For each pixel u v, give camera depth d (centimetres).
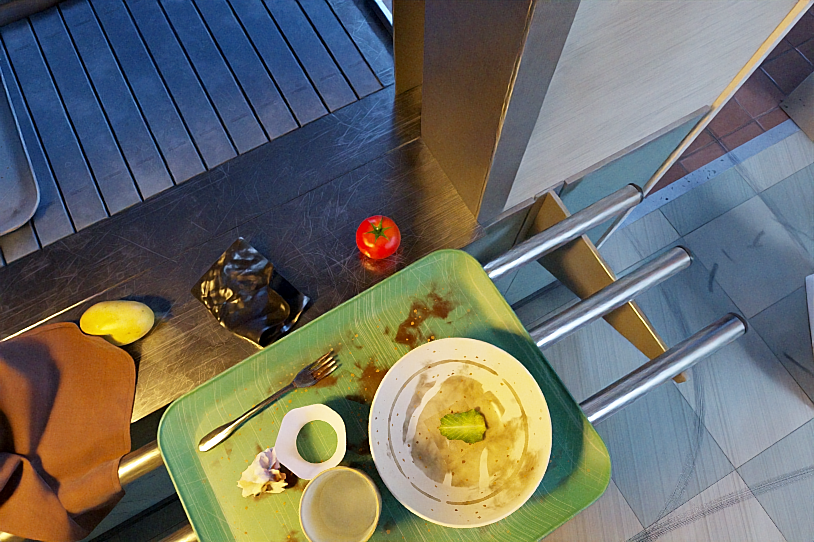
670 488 148.1
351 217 76.8
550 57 48.3
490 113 56.2
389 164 79.5
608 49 53.7
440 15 55.8
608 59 55.6
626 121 74.3
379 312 71.8
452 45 56.6
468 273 72.7
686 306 164.9
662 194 177.3
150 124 82.9
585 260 81.3
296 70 85.9
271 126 82.5
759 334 161.8
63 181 79.9
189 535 63.5
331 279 73.8
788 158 181.3
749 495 147.3
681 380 72.9
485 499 60.2
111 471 65.9
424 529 63.1
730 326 70.9
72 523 65.3
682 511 146.2
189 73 86.0
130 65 86.7
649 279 73.3
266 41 87.9
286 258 74.9
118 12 90.3
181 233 76.3
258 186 78.6
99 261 75.1
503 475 62.2
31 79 86.0
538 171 73.6
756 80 191.9
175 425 66.5
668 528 144.9
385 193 78.0
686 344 70.6
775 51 195.8
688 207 175.8
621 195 77.4
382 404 62.2
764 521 145.1
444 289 72.8
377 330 71.0
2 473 63.2
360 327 71.2
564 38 46.8
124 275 74.3
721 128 185.4
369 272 74.0
